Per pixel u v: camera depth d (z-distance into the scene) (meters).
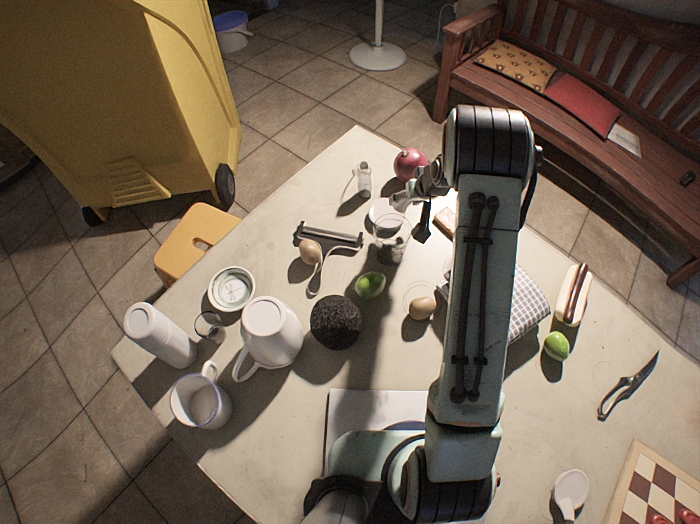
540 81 1.622
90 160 1.285
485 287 0.248
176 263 1.081
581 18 1.451
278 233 0.786
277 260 0.755
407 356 0.661
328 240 0.759
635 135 1.549
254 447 0.579
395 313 0.701
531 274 0.739
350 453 0.408
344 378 0.642
